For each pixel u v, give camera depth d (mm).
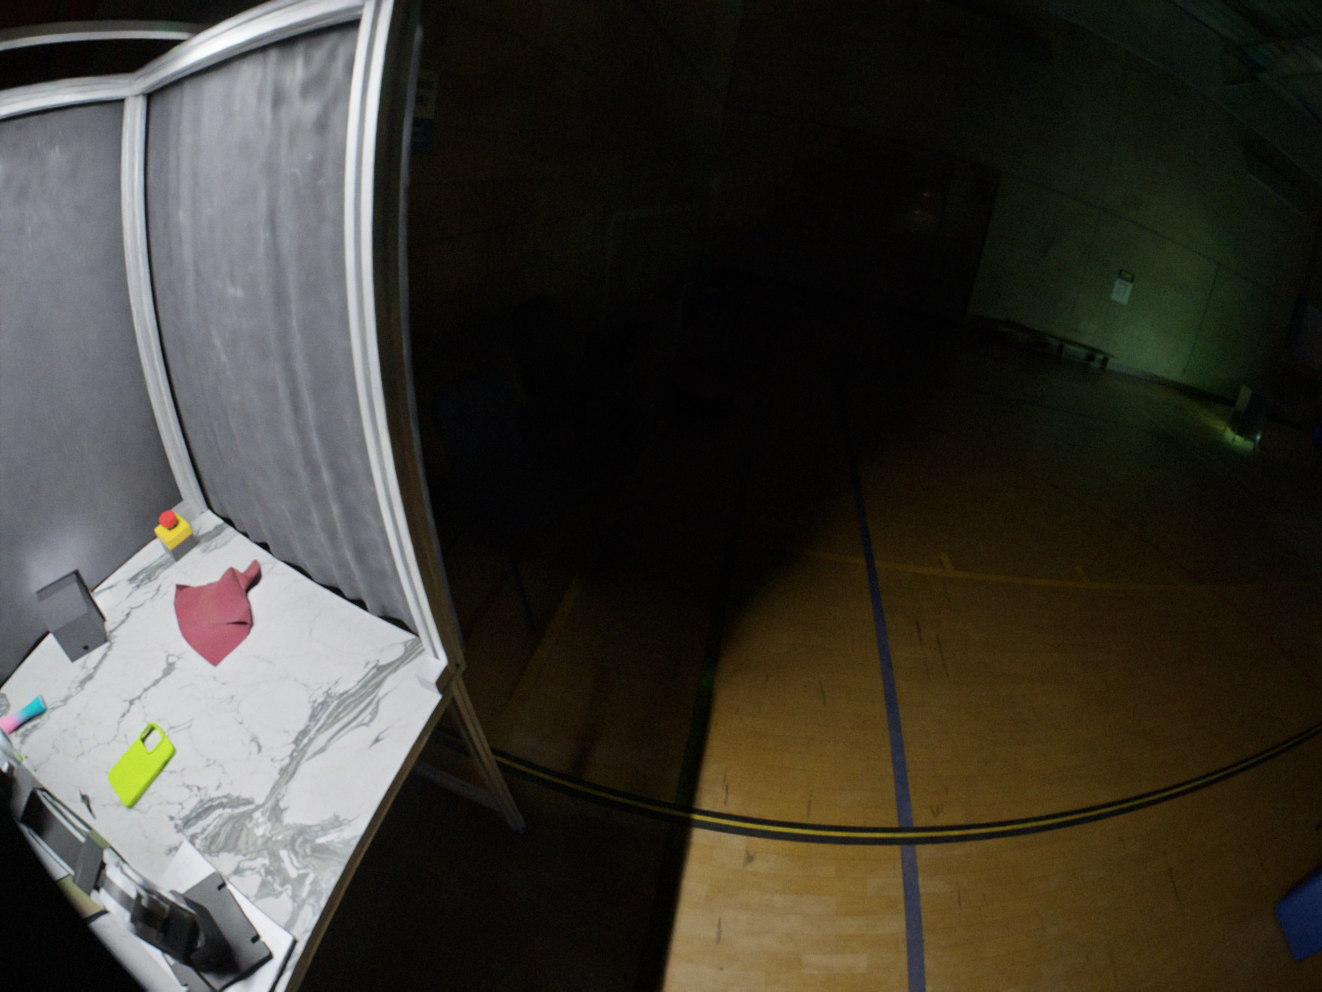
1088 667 1683
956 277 7728
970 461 3483
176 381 532
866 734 1401
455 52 1430
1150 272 7271
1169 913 546
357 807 343
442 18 1286
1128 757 1209
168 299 477
